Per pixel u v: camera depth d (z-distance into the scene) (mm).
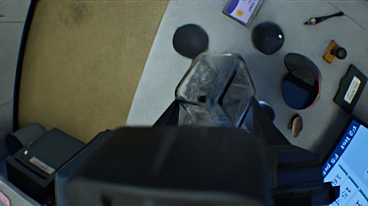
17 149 1369
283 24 448
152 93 537
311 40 447
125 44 1250
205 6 462
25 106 1486
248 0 440
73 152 1330
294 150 114
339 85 464
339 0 400
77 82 1360
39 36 1302
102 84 1341
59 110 1443
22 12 1105
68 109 1429
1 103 1234
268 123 149
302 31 444
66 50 1307
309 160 104
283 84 455
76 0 1201
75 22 1245
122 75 1307
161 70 518
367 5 383
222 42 481
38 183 958
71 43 1289
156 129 57
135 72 1291
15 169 960
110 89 1343
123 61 1281
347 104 459
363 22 401
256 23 457
